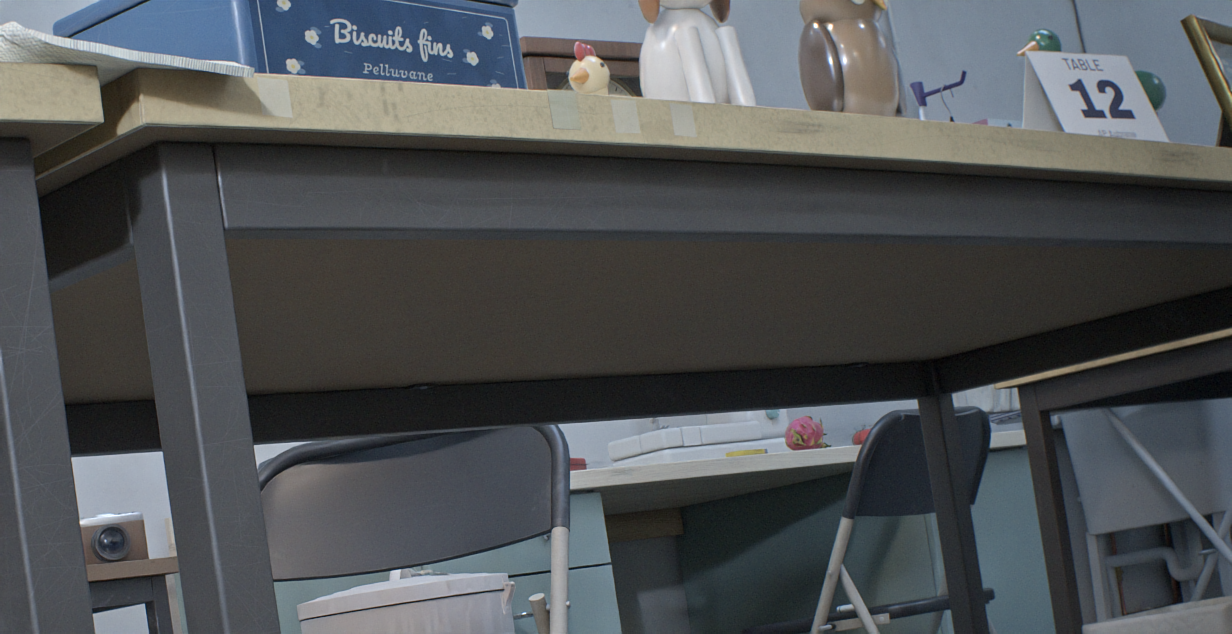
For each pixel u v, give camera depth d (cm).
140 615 439.4
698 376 231.2
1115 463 610.2
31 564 93.8
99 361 164.1
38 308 96.1
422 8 116.6
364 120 106.3
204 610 100.4
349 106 105.9
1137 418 603.5
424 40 116.3
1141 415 602.5
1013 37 664.3
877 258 170.7
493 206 113.6
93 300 139.2
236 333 102.4
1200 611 293.8
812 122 127.3
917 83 560.8
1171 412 595.3
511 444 303.7
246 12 107.4
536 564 402.6
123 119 99.6
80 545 95.4
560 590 287.1
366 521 308.8
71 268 107.2
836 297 189.7
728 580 519.2
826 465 454.7
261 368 180.6
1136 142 149.8
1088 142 145.8
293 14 109.6
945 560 254.6
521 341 187.9
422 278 149.6
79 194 106.4
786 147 125.4
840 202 131.2
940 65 636.9
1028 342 246.0
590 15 547.6
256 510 101.4
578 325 183.4
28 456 94.6
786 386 239.6
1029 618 492.8
